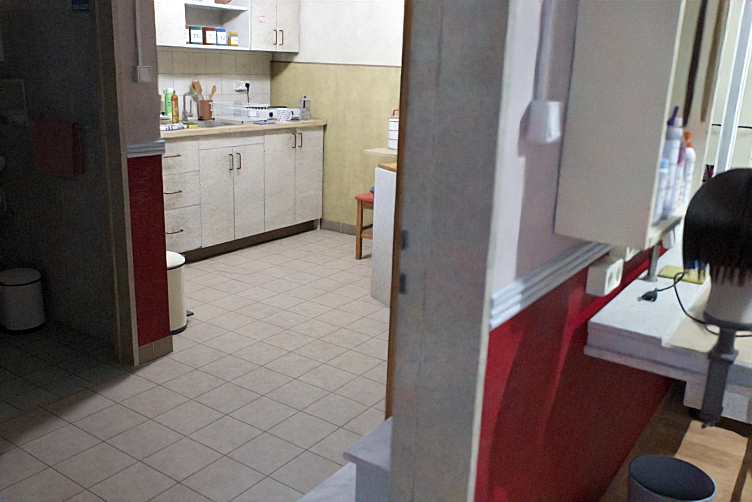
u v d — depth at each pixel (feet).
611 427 6.807
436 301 3.676
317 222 18.199
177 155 13.674
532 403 4.563
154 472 7.403
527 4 3.336
